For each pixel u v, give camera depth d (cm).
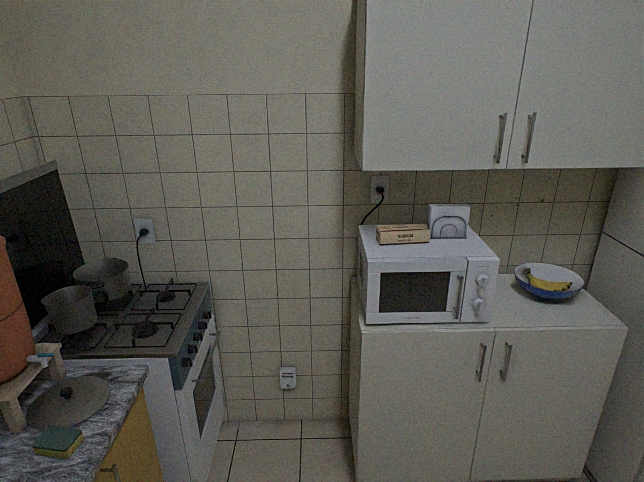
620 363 175.0
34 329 154.9
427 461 182.1
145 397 153.4
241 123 168.6
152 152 172.4
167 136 170.0
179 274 194.2
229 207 182.1
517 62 132.9
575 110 138.9
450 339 157.6
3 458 105.4
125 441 125.5
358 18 148.3
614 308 178.0
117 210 181.7
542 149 143.7
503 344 159.0
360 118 146.9
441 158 144.2
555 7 127.1
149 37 156.8
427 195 181.8
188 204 181.3
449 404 169.9
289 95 164.9
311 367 216.2
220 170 175.8
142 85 163.2
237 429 224.7
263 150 173.0
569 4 126.9
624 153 144.8
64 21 154.2
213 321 199.1
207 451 187.5
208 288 191.8
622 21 129.0
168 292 179.8
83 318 150.8
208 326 189.9
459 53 131.5
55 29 155.1
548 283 178.0
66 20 154.1
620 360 174.9
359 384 167.6
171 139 170.5
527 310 168.6
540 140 142.5
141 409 137.1
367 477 185.2
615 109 139.1
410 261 148.6
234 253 190.6
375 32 128.8
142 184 177.5
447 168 145.6
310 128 169.9
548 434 177.4
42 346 127.8
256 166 175.5
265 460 207.2
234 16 154.6
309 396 223.6
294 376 214.3
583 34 130.2
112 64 160.1
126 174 175.7
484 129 140.7
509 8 127.0
